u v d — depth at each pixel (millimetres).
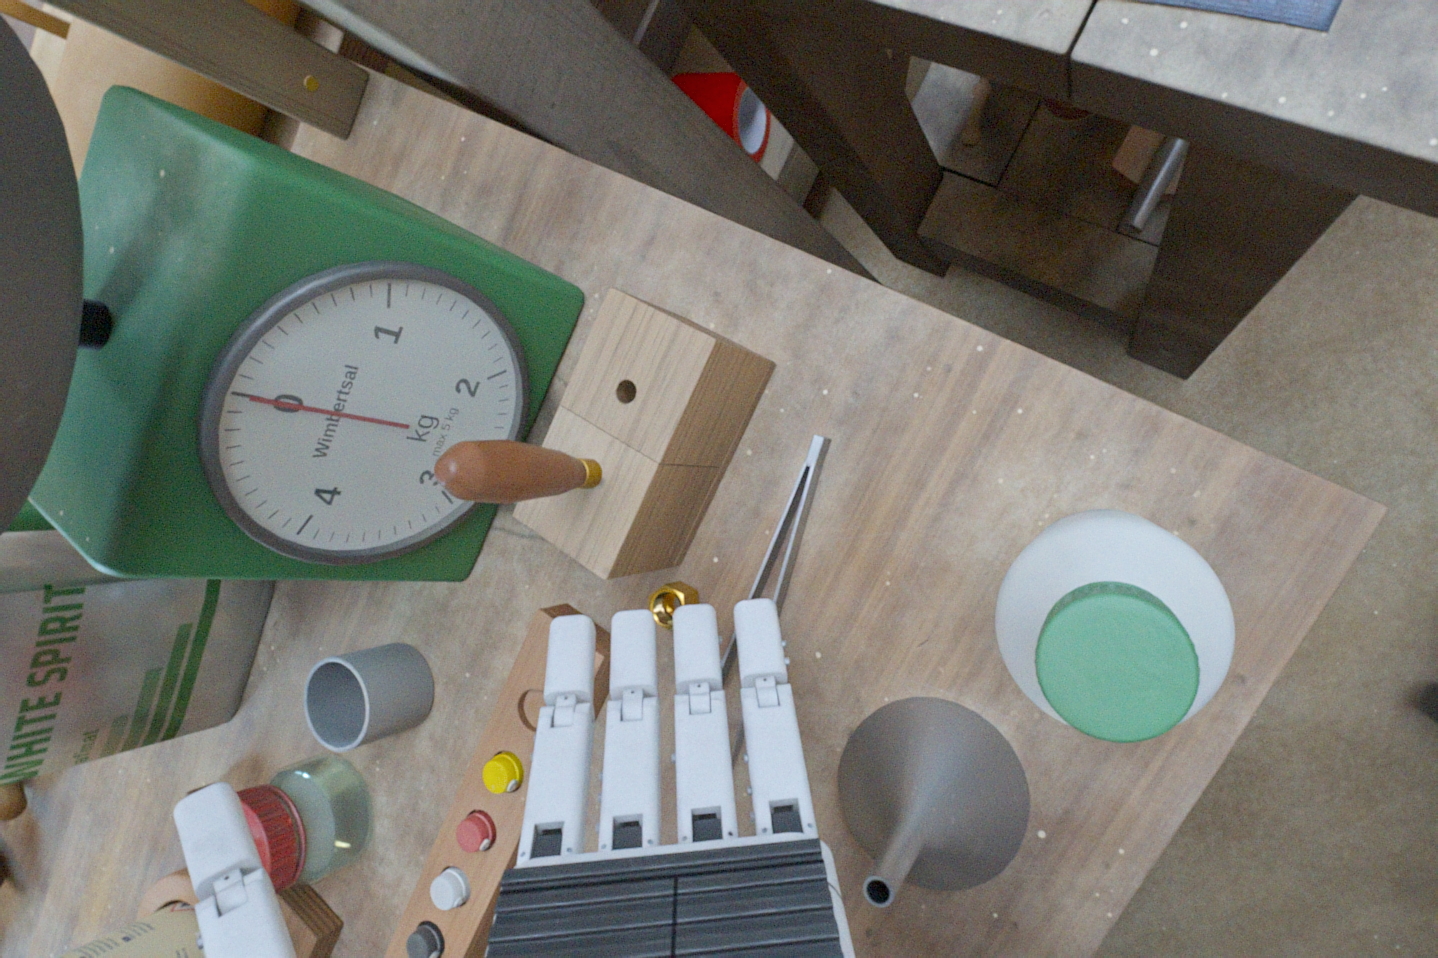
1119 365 1037
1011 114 887
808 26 548
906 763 278
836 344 319
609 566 292
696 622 251
